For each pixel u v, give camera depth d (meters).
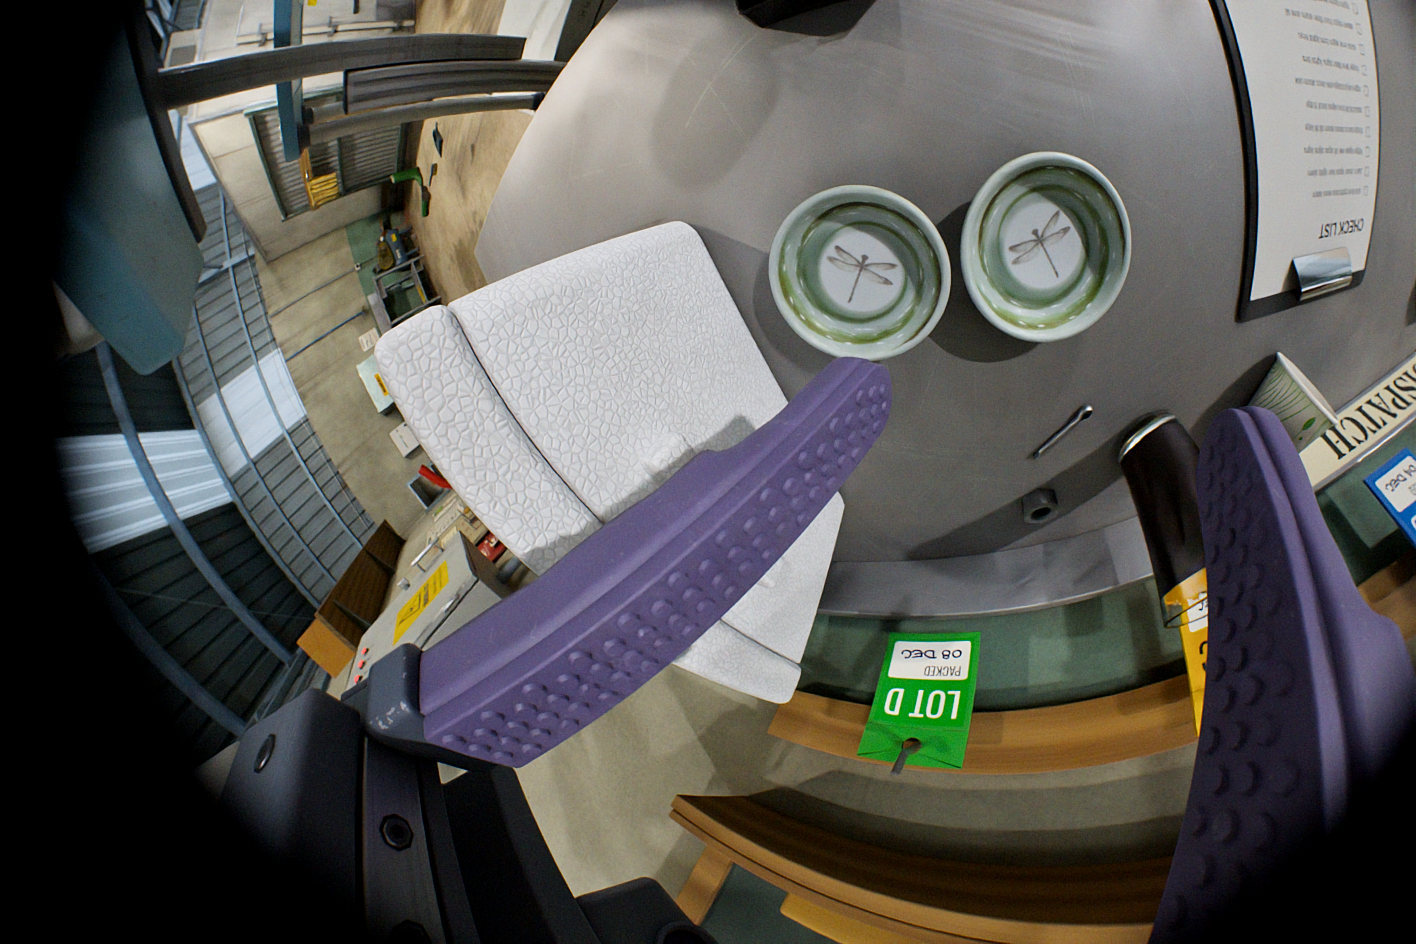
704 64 0.154
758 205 0.188
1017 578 0.221
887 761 0.115
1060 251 0.132
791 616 0.171
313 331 1.309
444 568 0.397
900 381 0.211
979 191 0.126
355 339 1.905
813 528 0.226
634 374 0.138
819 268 0.185
